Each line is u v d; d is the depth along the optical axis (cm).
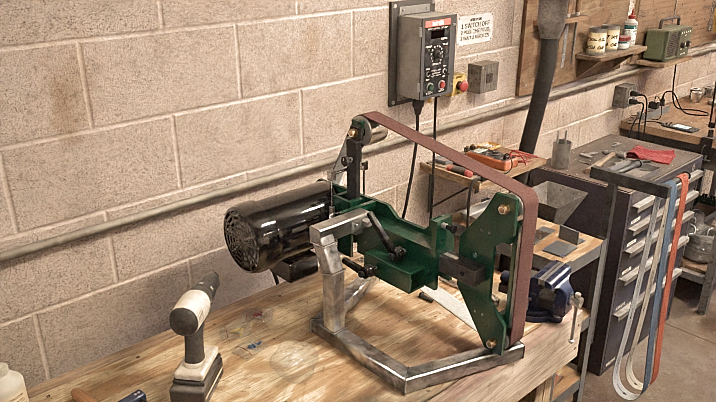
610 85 316.6
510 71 258.0
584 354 247.1
